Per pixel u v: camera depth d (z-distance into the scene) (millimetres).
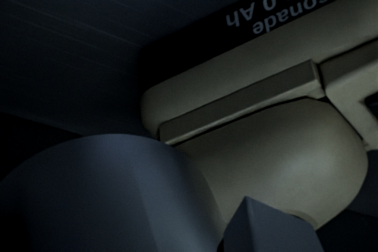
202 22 273
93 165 68
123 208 63
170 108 261
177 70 264
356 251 442
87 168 68
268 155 233
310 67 234
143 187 66
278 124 235
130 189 65
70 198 65
